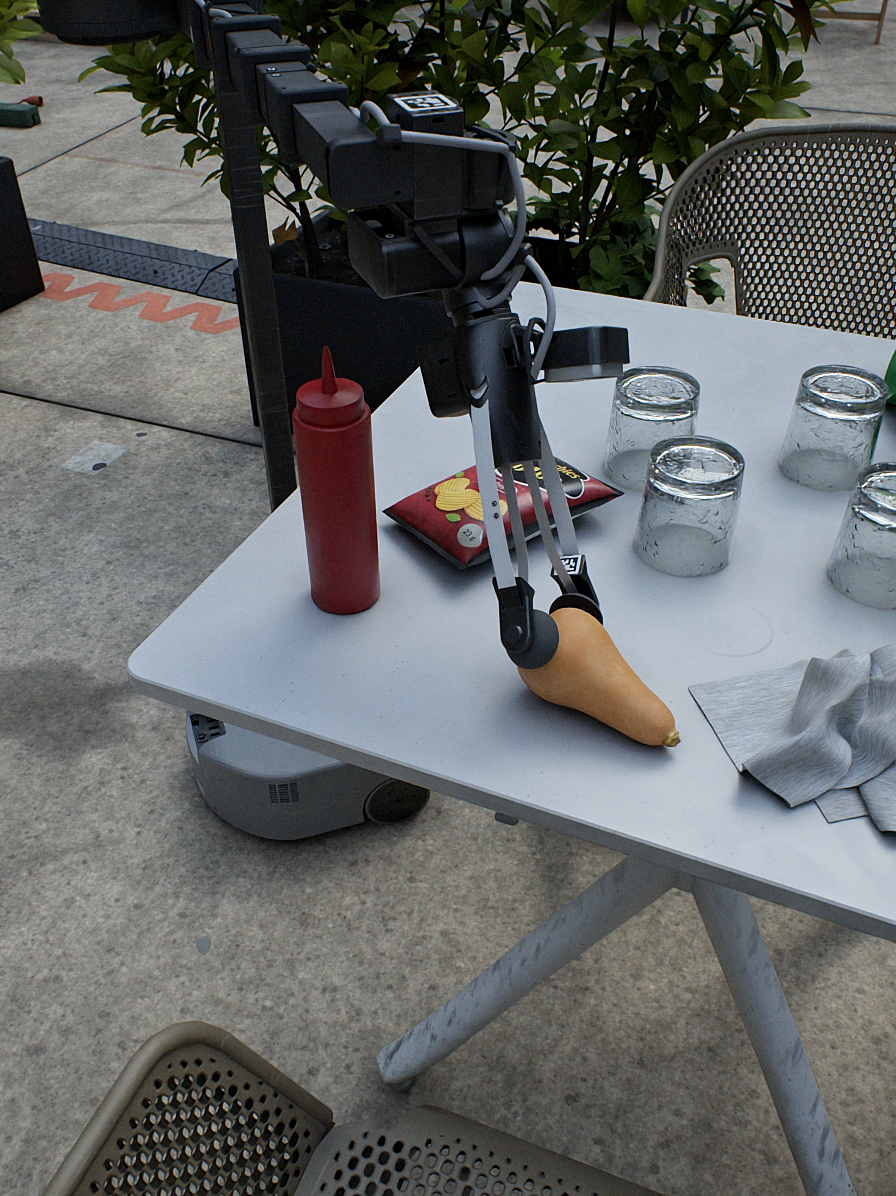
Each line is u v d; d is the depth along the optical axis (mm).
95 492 2319
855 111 4767
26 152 4356
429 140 600
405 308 2189
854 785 666
